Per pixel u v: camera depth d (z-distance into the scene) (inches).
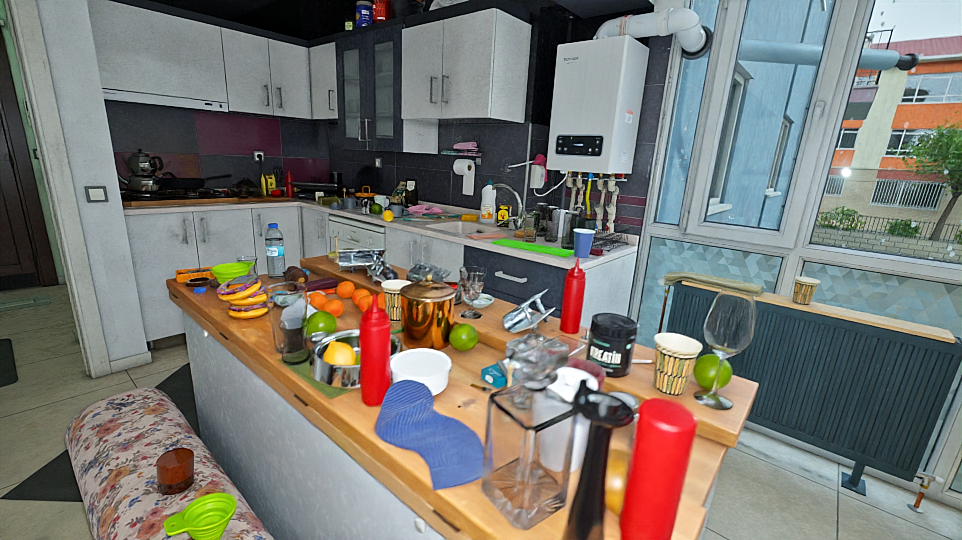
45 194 137.81
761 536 59.96
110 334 91.01
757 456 76.73
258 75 115.58
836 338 67.87
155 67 98.66
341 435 29.04
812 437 72.29
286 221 119.49
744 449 78.46
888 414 65.42
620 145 83.85
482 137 103.01
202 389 55.94
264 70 116.45
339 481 32.94
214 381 51.48
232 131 124.82
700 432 30.75
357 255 63.74
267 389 39.95
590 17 91.93
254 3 122.03
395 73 101.24
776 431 75.73
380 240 98.40
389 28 99.98
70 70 78.10
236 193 116.83
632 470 17.37
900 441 65.03
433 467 24.20
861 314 67.31
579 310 43.68
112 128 104.56
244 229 111.37
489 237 81.65
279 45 118.00
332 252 68.77
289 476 40.01
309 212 118.97
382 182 132.06
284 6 128.23
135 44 95.16
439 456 25.06
